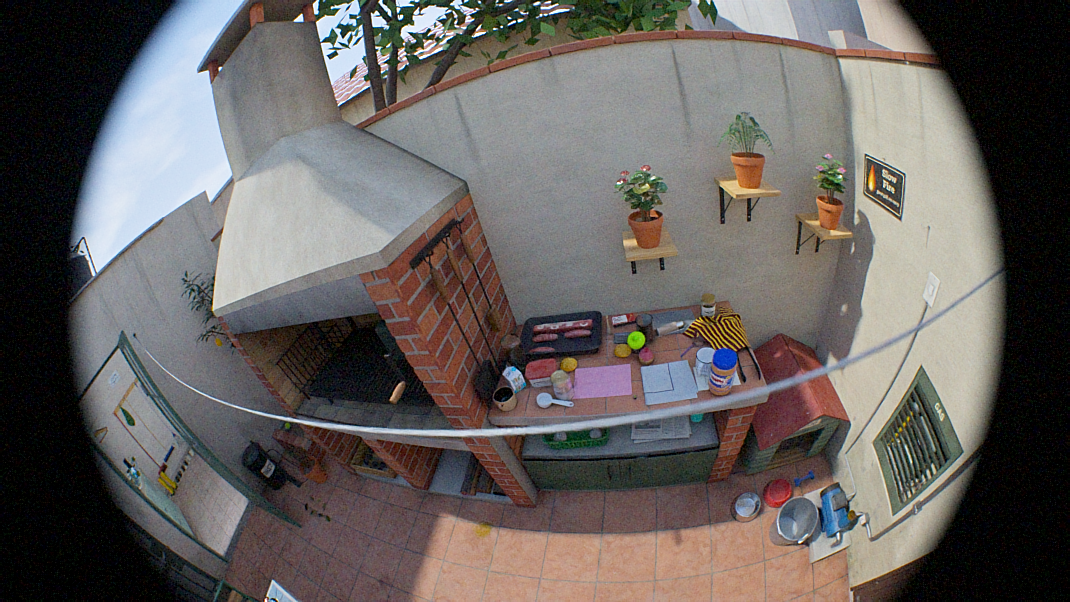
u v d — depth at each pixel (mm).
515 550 1473
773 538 1006
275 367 1609
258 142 926
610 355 1420
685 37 855
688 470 1407
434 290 1066
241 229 1048
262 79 751
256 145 934
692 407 167
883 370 817
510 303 1728
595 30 1754
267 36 666
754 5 1667
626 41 920
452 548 1533
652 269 1478
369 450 2192
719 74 919
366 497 1924
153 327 1212
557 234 1462
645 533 1381
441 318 1094
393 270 869
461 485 1864
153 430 1890
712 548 1167
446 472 1971
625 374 1303
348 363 1586
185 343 1562
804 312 1428
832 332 1323
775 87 871
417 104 1192
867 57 442
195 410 1533
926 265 503
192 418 1475
